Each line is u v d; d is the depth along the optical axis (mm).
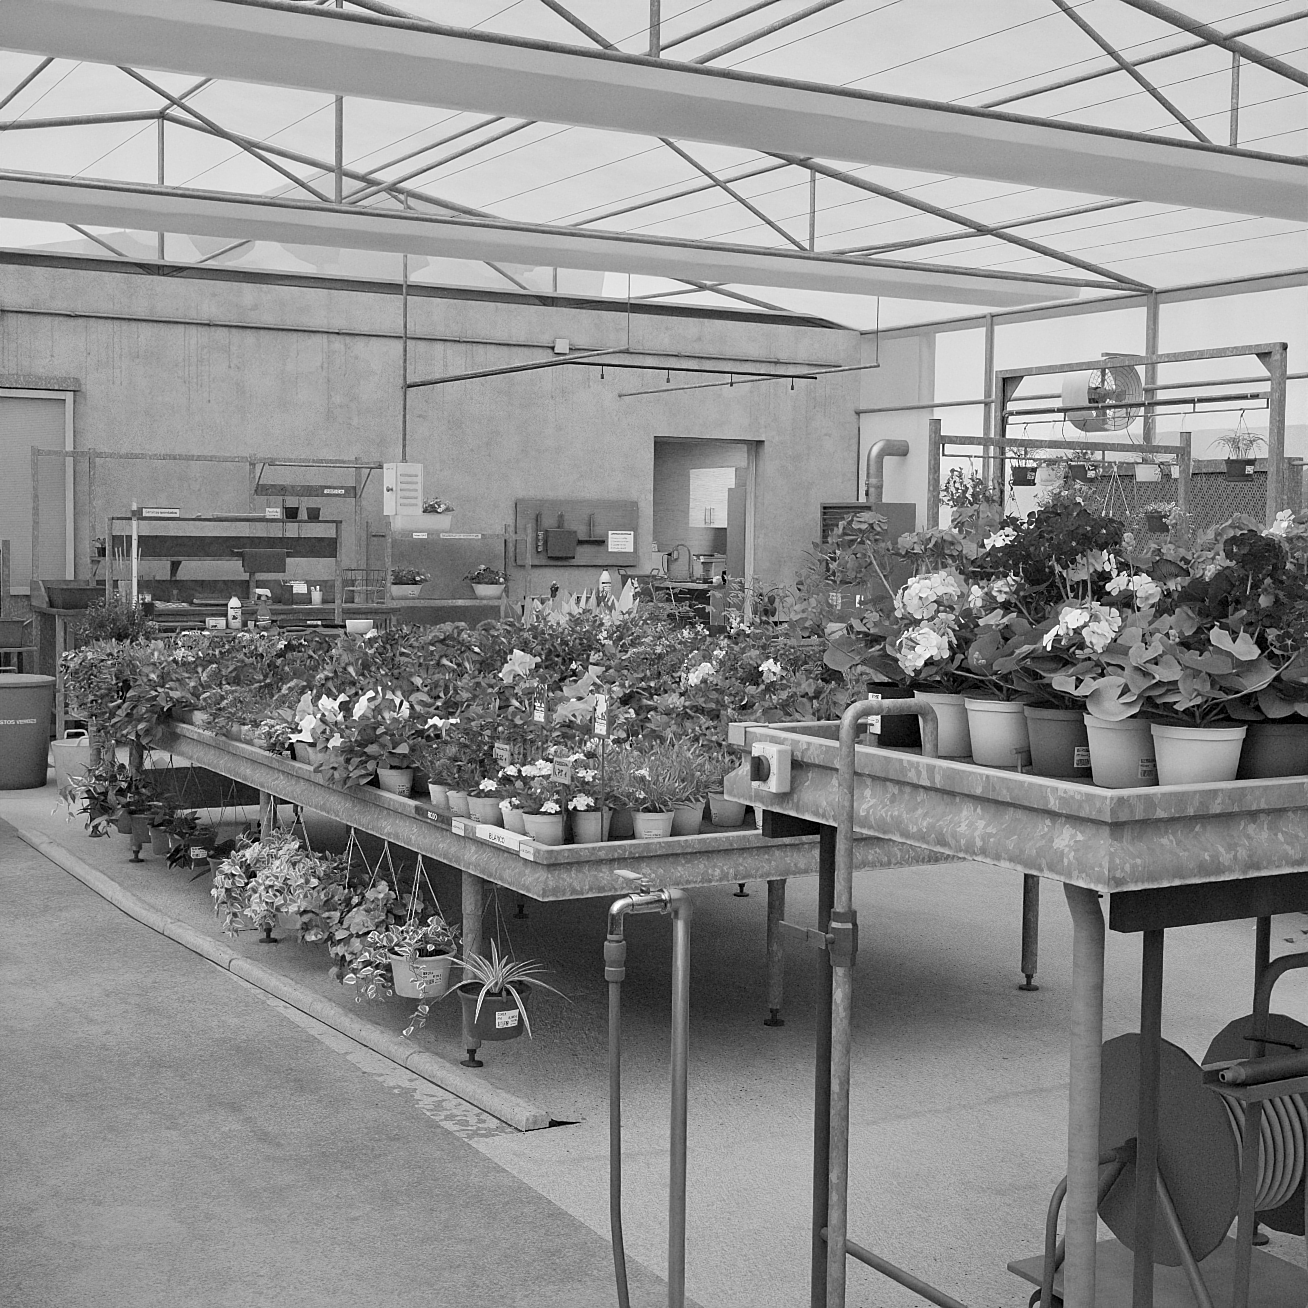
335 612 11110
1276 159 7378
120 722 7129
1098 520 2595
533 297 13938
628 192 12466
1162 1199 3004
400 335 13312
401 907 5209
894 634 3041
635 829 4622
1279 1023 3209
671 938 6482
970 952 6329
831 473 15215
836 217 12144
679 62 6051
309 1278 3510
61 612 11422
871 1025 5372
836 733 3245
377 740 5409
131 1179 4027
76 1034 5163
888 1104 4631
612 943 2961
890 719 3174
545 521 13945
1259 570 2568
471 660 6380
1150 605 2825
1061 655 2744
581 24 6697
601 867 4455
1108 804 2398
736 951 6295
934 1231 3791
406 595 13048
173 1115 4471
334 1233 3736
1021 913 6995
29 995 5582
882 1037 5246
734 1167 4156
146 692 7152
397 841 5121
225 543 10746
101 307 12313
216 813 9145
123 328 12390
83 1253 3615
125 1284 3471
